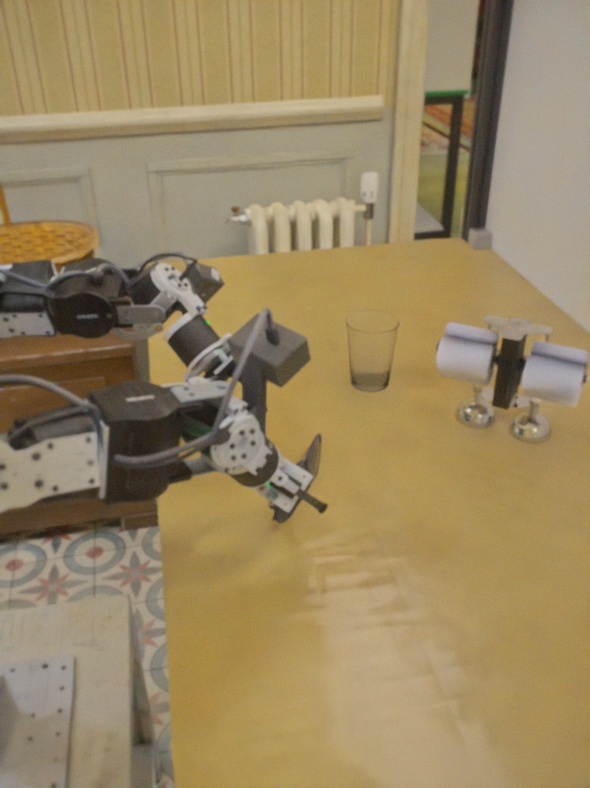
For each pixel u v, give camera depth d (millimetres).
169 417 639
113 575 1874
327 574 808
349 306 1380
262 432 758
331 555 832
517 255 1502
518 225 1483
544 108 1338
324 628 746
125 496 657
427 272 1511
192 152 2015
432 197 4458
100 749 967
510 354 951
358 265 1547
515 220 1493
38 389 1740
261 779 614
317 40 1937
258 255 1602
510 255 1532
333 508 900
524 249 1470
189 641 734
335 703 673
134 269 946
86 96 1889
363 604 772
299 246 2027
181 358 909
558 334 1274
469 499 911
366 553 834
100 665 1077
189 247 2149
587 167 1227
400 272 1513
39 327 910
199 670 705
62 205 2014
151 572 1881
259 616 760
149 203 2060
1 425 1767
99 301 880
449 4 2842
